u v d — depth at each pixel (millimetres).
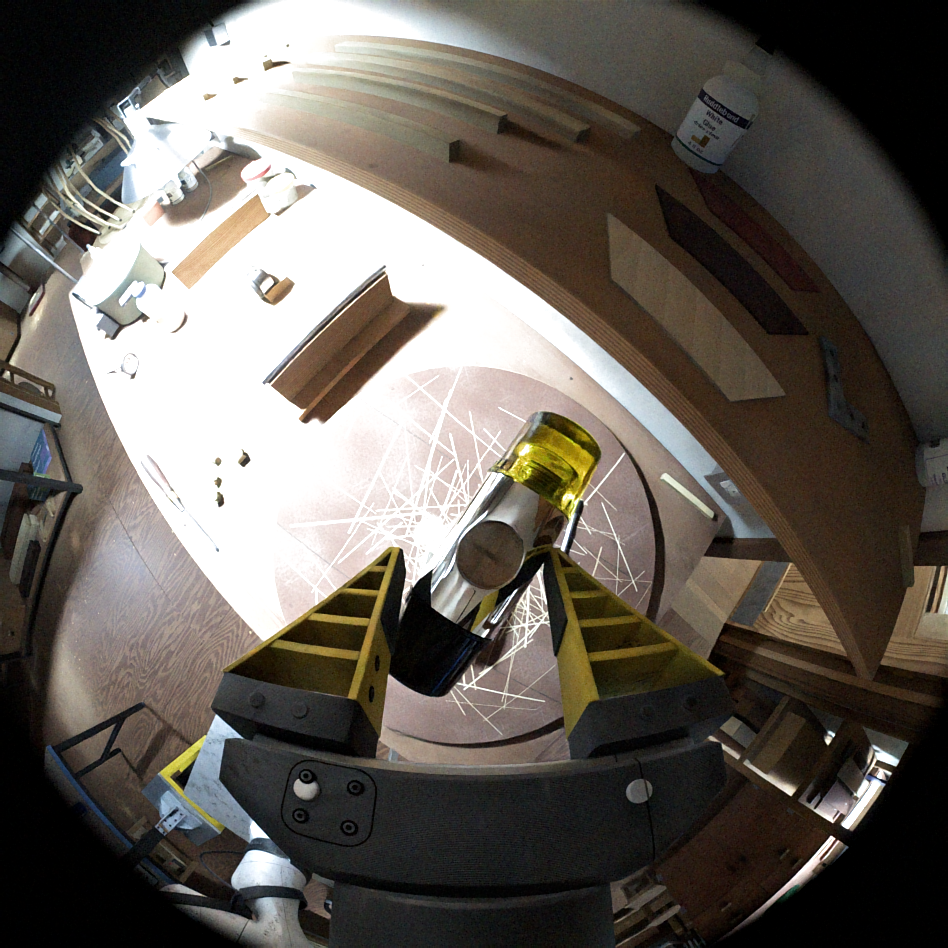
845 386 163
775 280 168
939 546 172
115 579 1274
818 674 787
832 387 154
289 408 547
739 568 1510
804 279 170
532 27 145
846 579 144
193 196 621
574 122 159
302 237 592
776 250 170
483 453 554
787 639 1027
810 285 170
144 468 504
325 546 520
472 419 559
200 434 547
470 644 121
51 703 1008
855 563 146
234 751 54
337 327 506
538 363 603
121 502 1334
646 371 156
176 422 546
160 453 536
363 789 52
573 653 94
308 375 535
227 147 657
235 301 566
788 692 929
